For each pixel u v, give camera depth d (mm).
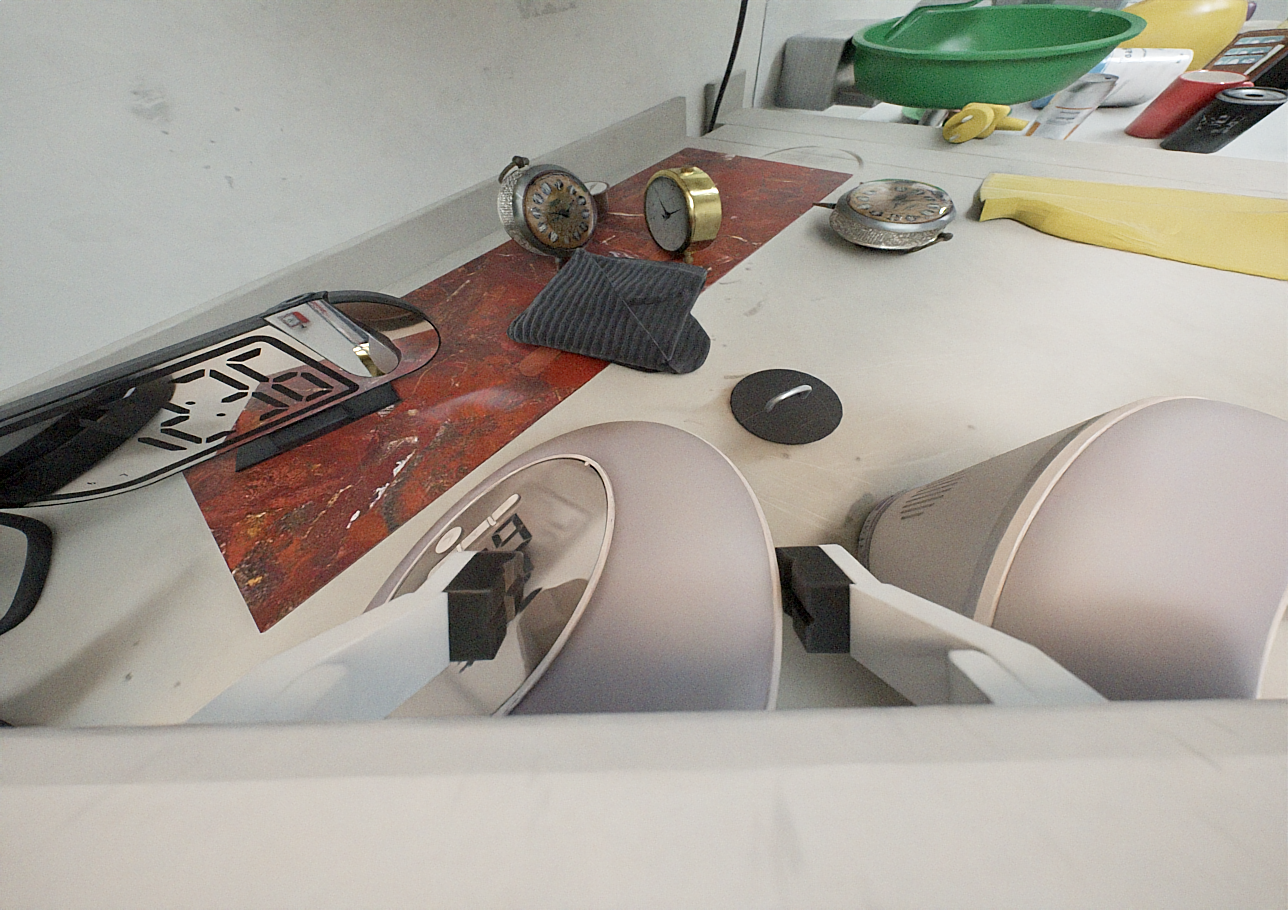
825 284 267
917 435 188
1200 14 675
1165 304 225
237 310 257
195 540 190
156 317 241
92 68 174
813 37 500
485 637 68
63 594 179
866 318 242
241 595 171
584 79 348
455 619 68
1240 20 683
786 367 223
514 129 330
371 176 277
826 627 69
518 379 234
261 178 236
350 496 194
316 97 232
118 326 232
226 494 202
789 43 518
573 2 301
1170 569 61
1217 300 223
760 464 186
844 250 290
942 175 348
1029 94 419
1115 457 73
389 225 297
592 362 237
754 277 280
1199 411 81
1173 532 63
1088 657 59
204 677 152
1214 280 233
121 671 156
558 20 302
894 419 194
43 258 197
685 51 410
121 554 189
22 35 159
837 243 297
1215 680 56
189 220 225
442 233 327
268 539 184
